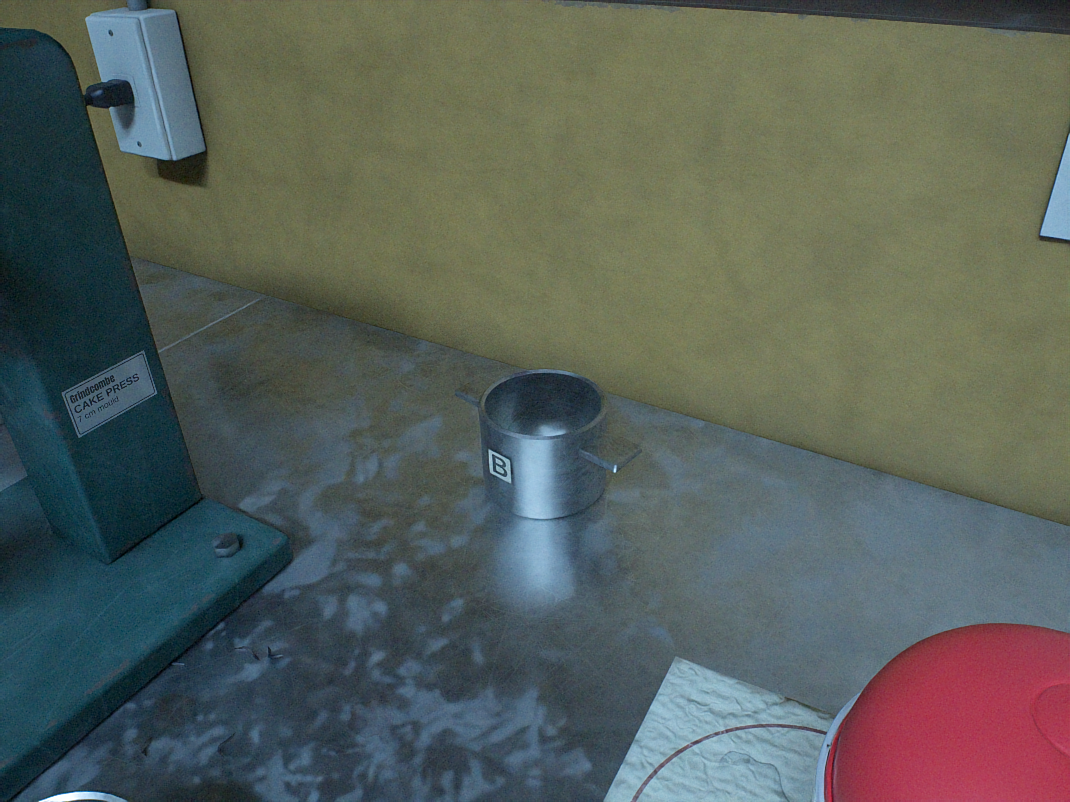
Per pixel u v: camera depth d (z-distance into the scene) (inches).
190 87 28.83
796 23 17.96
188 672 16.91
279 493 21.83
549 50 21.34
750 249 21.07
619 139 21.51
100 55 28.10
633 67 20.39
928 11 16.53
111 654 16.23
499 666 16.90
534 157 23.12
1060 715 8.02
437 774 14.87
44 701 15.28
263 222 30.50
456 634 17.65
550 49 21.31
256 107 27.87
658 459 22.68
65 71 14.69
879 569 18.91
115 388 17.31
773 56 18.55
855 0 17.14
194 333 29.79
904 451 21.47
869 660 16.74
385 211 27.04
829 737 10.02
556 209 23.56
